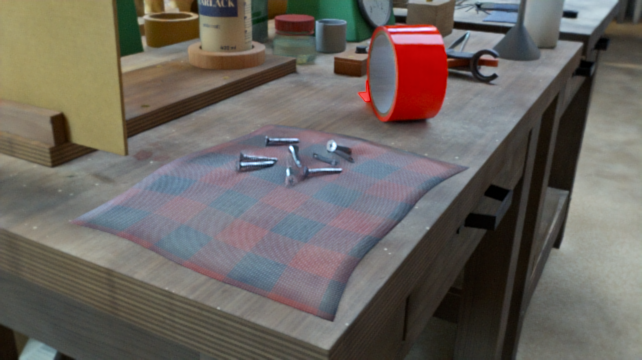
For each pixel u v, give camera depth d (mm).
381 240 402
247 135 579
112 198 452
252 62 751
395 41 575
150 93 641
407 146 562
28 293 506
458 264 732
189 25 1066
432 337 1652
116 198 450
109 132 479
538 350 1611
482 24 1195
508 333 1449
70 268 385
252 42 802
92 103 478
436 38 585
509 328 1443
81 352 498
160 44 1065
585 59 1564
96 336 479
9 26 498
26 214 426
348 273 363
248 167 508
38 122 498
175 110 618
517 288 1397
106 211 431
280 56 811
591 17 1278
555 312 1765
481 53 770
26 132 510
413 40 579
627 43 5454
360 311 331
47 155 497
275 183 480
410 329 592
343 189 472
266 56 809
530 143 1010
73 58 473
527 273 1377
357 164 518
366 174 499
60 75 486
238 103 675
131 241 395
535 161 1277
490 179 568
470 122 629
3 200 446
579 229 2231
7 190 461
